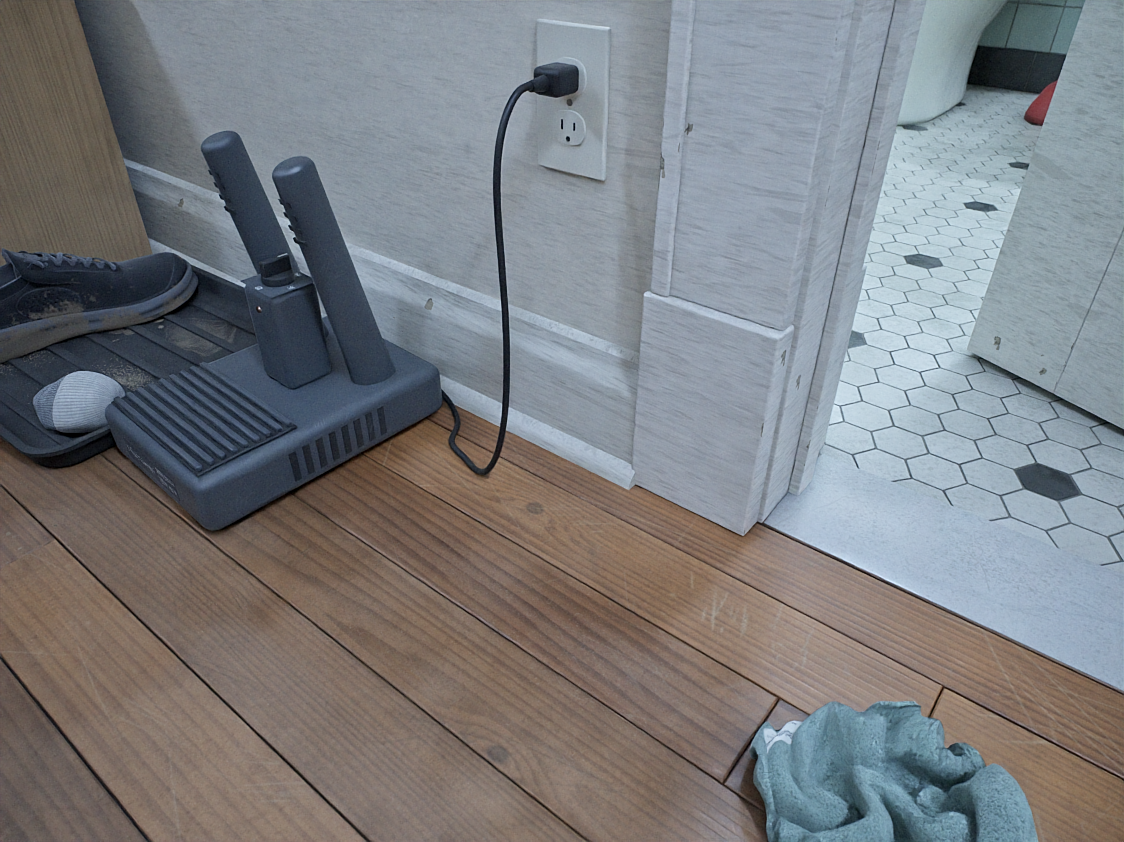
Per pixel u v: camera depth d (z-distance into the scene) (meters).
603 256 0.684
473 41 0.668
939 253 1.207
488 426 0.830
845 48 0.484
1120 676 0.570
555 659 0.584
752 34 0.500
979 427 0.825
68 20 0.982
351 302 0.718
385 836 0.475
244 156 0.714
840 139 0.517
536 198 0.703
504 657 0.585
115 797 0.501
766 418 0.620
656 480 0.728
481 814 0.487
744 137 0.534
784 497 0.728
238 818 0.484
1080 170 0.775
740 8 0.498
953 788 0.451
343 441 0.747
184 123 1.031
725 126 0.539
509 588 0.641
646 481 0.738
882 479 0.752
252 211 0.737
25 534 0.691
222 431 0.703
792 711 0.548
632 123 0.606
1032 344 0.868
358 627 0.607
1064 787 0.503
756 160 0.536
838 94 0.502
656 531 0.698
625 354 0.709
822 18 0.470
